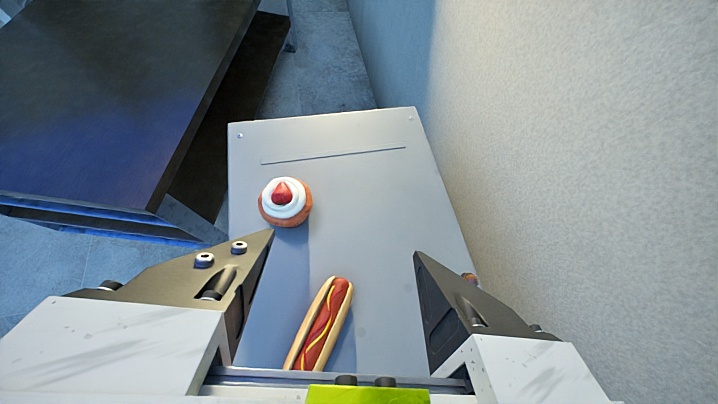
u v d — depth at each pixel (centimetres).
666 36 25.0
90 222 78.9
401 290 36.8
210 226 81.2
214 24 80.3
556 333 43.5
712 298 24.8
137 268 89.8
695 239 25.3
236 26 81.1
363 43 139.0
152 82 68.6
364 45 137.6
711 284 24.7
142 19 77.7
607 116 31.0
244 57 114.3
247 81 108.8
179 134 63.1
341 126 47.6
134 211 57.1
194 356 6.3
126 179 57.0
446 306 10.7
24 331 5.8
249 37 119.8
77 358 5.7
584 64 32.6
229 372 7.4
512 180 47.9
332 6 162.8
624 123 29.5
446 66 63.5
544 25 37.0
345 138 46.5
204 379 7.0
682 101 24.6
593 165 33.5
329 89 133.9
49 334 5.9
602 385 37.0
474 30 51.6
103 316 6.4
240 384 7.3
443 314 10.8
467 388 8.7
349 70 141.2
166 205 61.1
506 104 46.4
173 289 7.8
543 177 41.2
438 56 66.4
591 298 36.6
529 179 44.0
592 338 37.4
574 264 38.3
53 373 5.4
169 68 71.2
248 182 40.9
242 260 10.1
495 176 52.3
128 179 57.1
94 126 61.4
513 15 41.9
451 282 12.2
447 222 42.0
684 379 27.8
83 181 55.8
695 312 26.1
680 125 25.0
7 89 62.9
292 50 141.4
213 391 6.6
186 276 8.5
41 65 66.8
